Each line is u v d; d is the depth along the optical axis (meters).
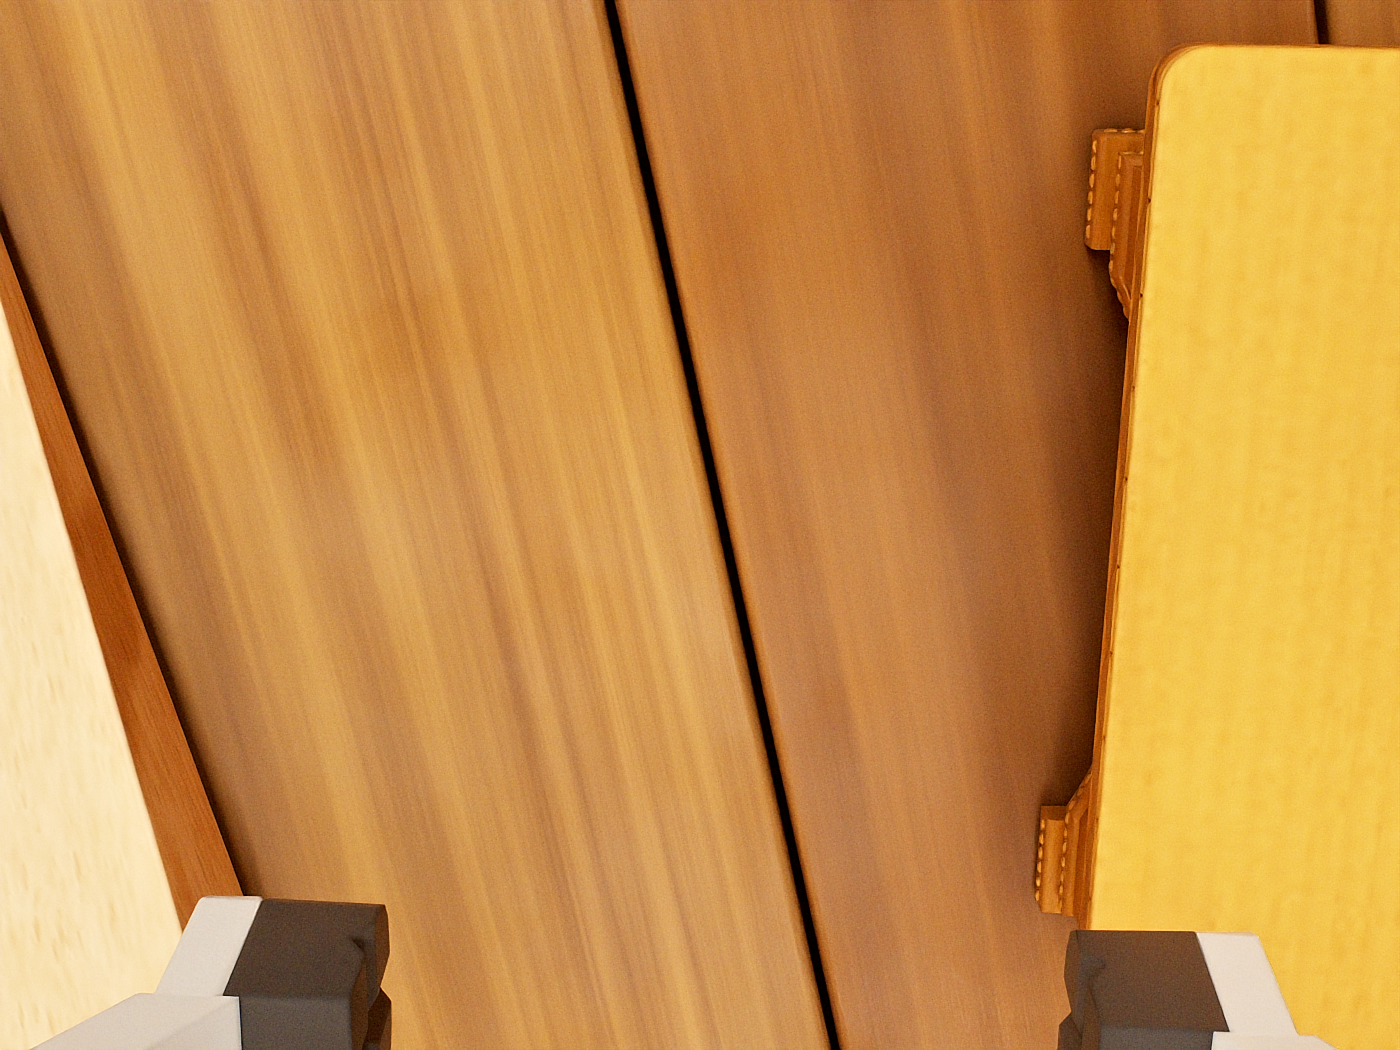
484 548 0.264
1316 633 0.205
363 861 0.276
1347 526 0.202
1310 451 0.199
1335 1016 0.217
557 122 0.249
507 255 0.254
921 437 0.264
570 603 0.267
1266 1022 0.164
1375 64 0.189
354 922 0.174
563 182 0.252
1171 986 0.168
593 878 0.279
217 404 0.257
